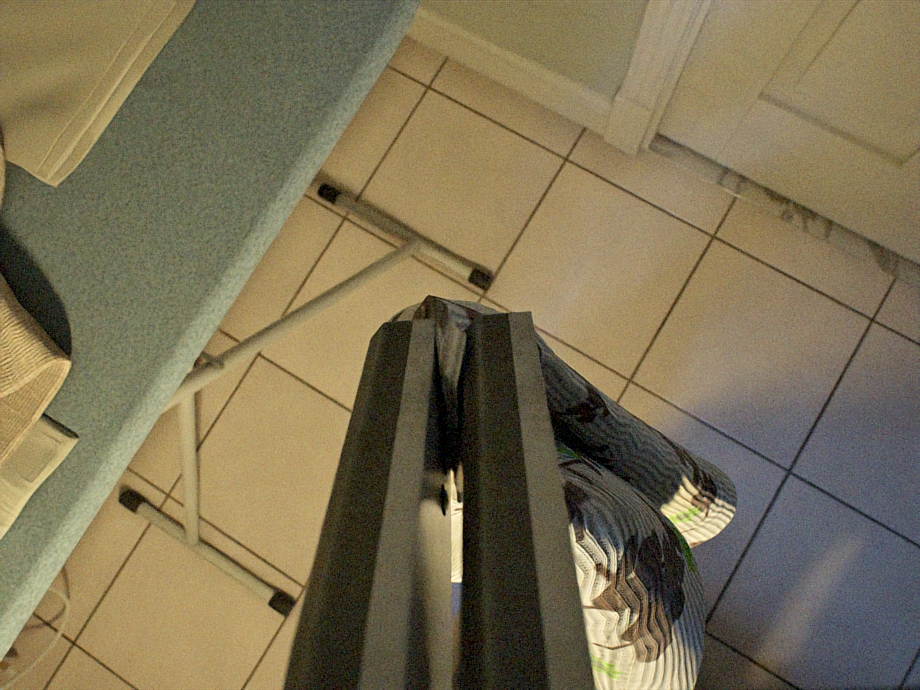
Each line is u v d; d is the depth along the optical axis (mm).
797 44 957
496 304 1316
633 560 132
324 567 56
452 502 128
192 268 436
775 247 1285
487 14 1216
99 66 458
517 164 1353
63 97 456
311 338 1335
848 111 1009
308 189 1383
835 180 1160
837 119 1046
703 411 1250
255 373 1334
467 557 57
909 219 1145
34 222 450
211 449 1318
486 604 51
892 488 1203
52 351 422
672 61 1040
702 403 1253
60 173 452
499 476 63
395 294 1334
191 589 1281
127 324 434
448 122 1379
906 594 1175
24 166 450
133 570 1296
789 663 1174
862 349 1243
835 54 928
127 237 443
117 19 461
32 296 442
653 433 200
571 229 1323
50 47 462
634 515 134
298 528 1281
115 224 445
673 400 1258
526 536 56
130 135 454
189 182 445
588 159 1342
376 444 69
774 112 1090
